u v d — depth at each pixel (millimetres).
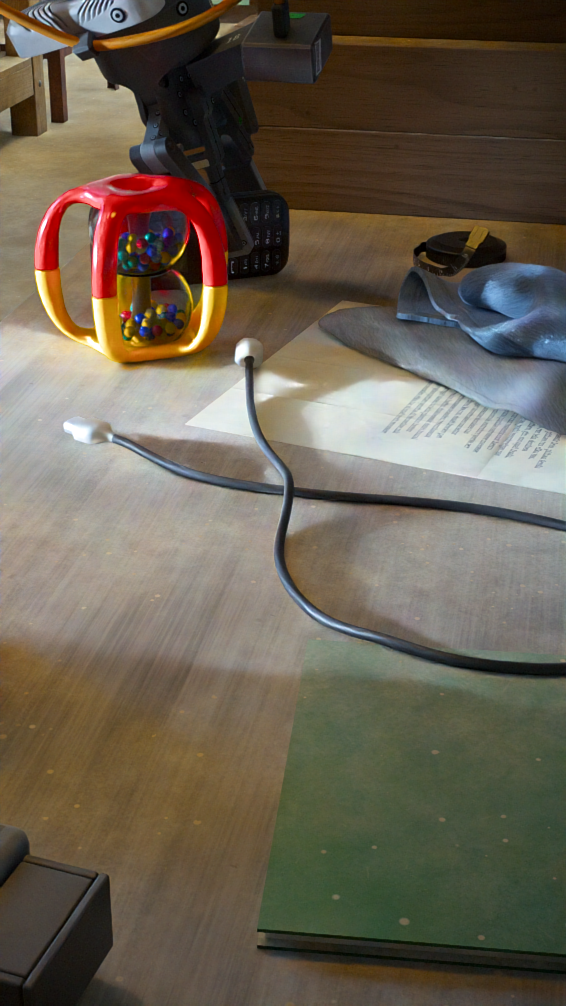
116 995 377
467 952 389
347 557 591
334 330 821
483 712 481
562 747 463
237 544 601
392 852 417
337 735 469
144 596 562
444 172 1041
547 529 614
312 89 1034
